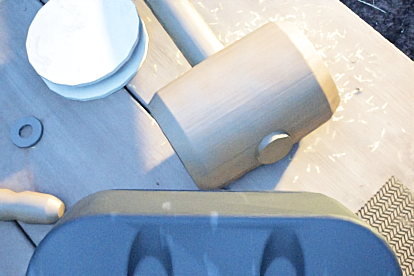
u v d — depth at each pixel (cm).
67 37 68.8
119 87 68.7
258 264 11.1
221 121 57.7
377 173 61.8
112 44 67.6
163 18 66.2
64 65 67.7
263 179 63.4
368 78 65.0
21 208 63.9
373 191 61.3
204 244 11.0
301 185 62.6
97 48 67.7
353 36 66.7
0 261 64.9
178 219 11.0
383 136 62.8
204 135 57.7
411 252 58.9
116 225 11.0
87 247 11.0
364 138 63.1
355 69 65.5
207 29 64.6
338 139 63.5
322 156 63.2
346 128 63.7
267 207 11.6
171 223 11.0
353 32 66.9
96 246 11.0
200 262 11.0
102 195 12.7
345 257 11.1
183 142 57.8
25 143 68.3
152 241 11.1
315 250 11.1
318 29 67.6
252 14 69.4
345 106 64.4
